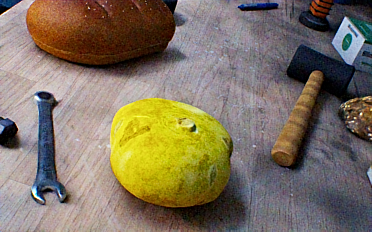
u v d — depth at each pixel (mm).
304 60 842
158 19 747
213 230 504
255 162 626
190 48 847
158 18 748
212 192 479
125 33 689
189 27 921
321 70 838
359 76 975
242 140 658
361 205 620
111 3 689
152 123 482
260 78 833
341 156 703
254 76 832
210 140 486
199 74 777
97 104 625
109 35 671
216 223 514
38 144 523
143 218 488
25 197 466
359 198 631
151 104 509
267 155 647
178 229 490
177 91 713
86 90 643
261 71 857
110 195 500
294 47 1000
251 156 634
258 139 673
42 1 664
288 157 625
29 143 528
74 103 612
